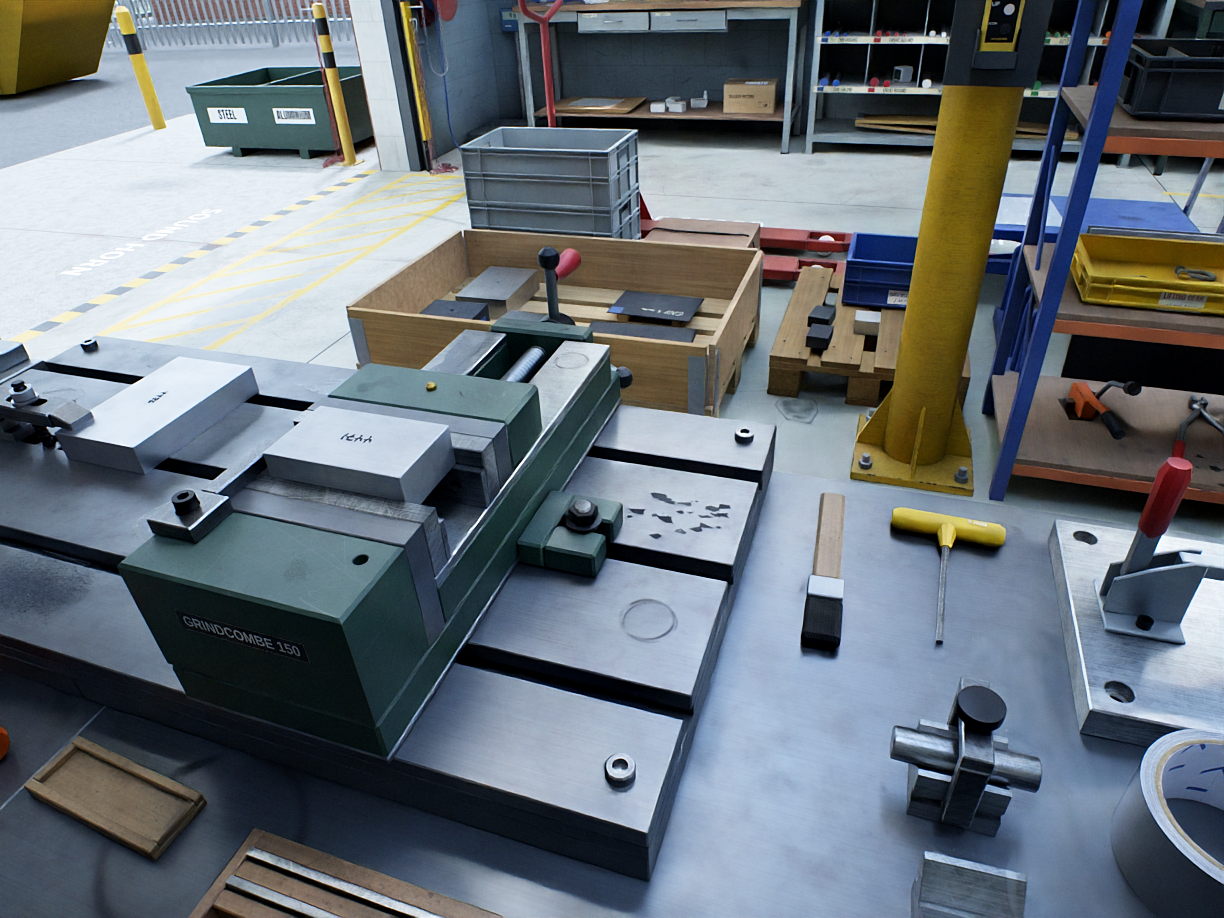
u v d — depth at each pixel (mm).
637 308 2773
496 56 6042
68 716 555
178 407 760
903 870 440
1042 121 5096
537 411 588
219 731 519
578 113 5521
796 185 4569
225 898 419
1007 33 1523
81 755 521
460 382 589
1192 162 4665
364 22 4792
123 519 663
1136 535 528
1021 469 2000
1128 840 425
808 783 488
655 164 5104
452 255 3045
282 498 477
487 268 3040
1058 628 582
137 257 4061
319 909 409
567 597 563
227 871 432
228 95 5627
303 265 3826
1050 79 4792
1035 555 648
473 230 3073
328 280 3640
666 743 459
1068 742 502
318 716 451
